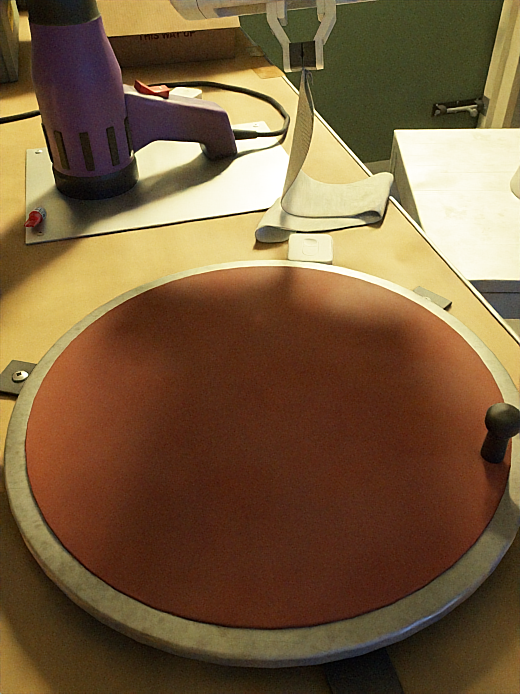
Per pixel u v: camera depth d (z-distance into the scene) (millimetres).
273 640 272
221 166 667
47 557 304
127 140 607
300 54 494
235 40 1004
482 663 288
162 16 829
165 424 363
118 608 284
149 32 819
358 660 287
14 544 338
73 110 560
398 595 284
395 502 321
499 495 323
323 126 747
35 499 327
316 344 413
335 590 286
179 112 624
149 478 335
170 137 635
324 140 717
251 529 311
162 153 693
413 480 331
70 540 308
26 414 374
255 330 425
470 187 822
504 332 460
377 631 275
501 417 319
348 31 1854
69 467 341
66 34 529
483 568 296
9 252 553
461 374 390
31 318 483
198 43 915
